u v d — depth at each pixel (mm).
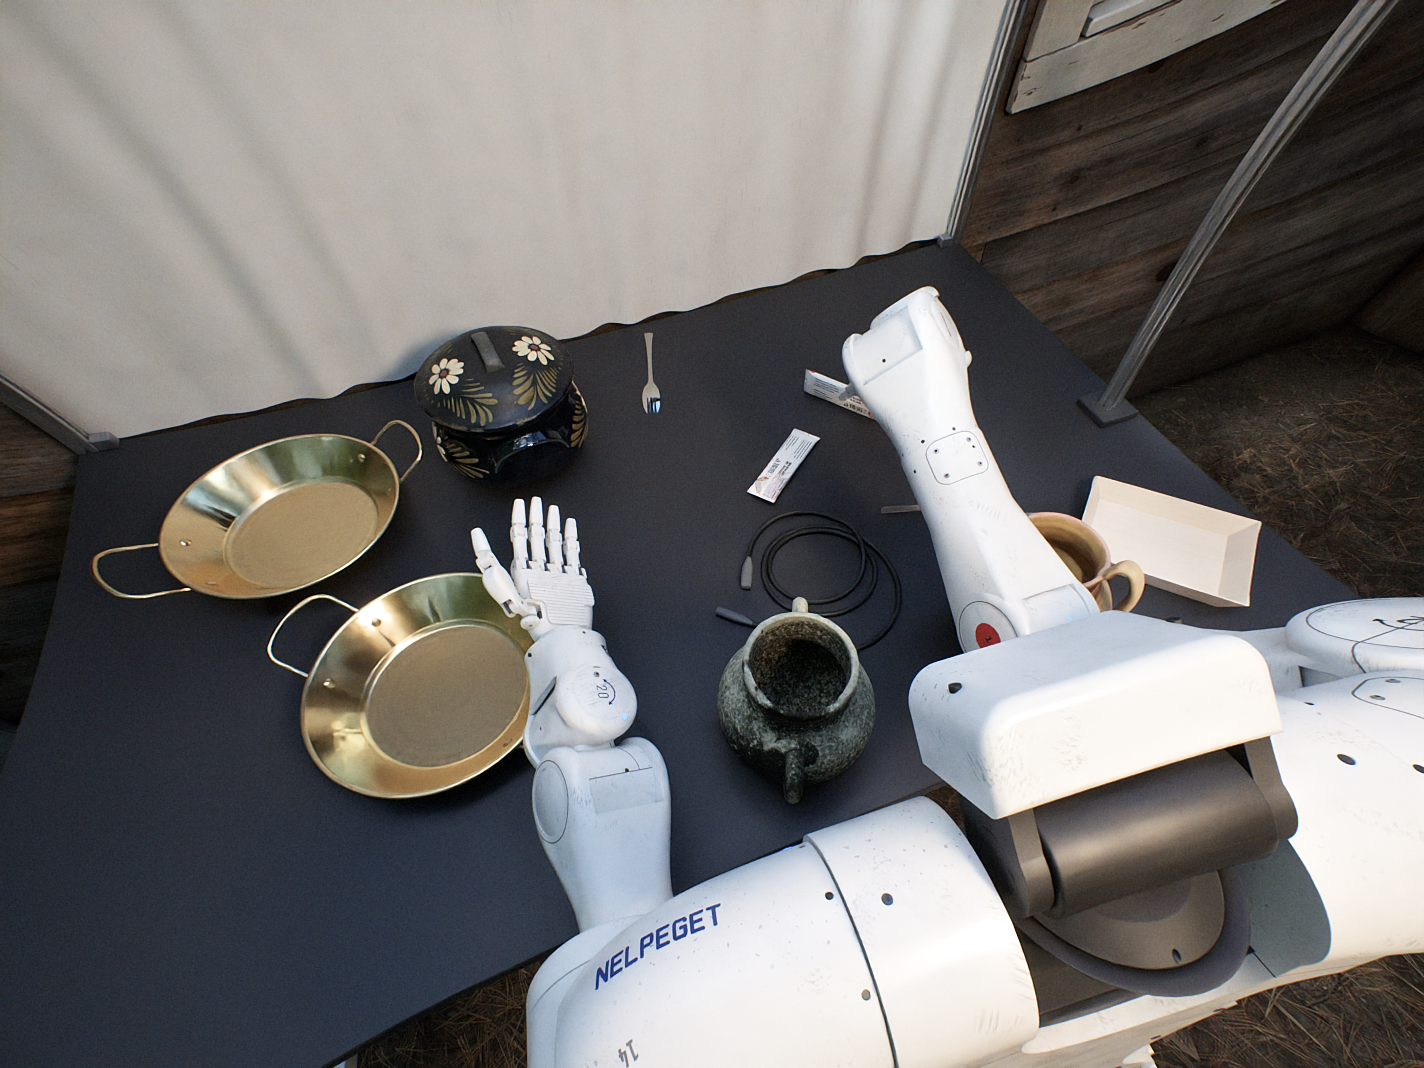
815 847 352
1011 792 292
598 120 1039
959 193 1336
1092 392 1160
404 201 1031
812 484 1065
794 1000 301
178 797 823
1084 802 309
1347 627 446
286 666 842
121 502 1068
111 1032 717
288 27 880
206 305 1045
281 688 892
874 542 1000
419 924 738
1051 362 1204
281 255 1028
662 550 1000
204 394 1139
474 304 1171
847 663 720
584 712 631
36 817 823
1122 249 1762
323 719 828
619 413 1161
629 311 1274
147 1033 712
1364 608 466
